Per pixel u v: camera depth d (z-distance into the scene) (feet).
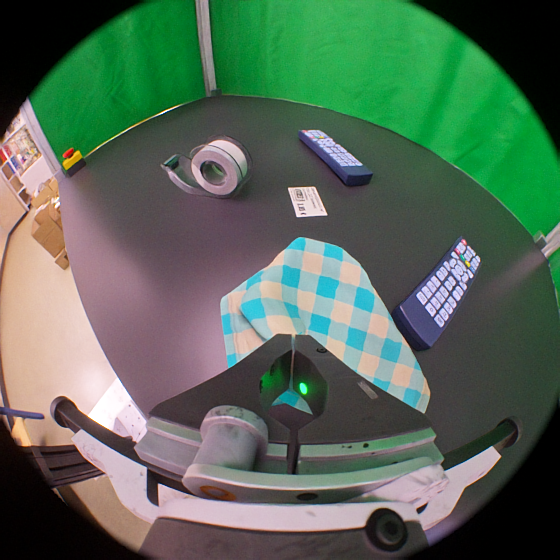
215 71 1.919
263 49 1.375
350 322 0.536
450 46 0.428
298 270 0.564
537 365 0.377
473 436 0.324
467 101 0.730
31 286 3.460
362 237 0.716
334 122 1.418
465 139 0.998
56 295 3.374
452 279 0.545
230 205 0.794
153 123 1.658
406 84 1.020
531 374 0.367
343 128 1.342
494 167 0.937
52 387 2.226
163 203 0.819
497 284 0.620
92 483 1.368
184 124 1.456
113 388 1.318
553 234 0.634
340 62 1.175
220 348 0.516
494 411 0.348
